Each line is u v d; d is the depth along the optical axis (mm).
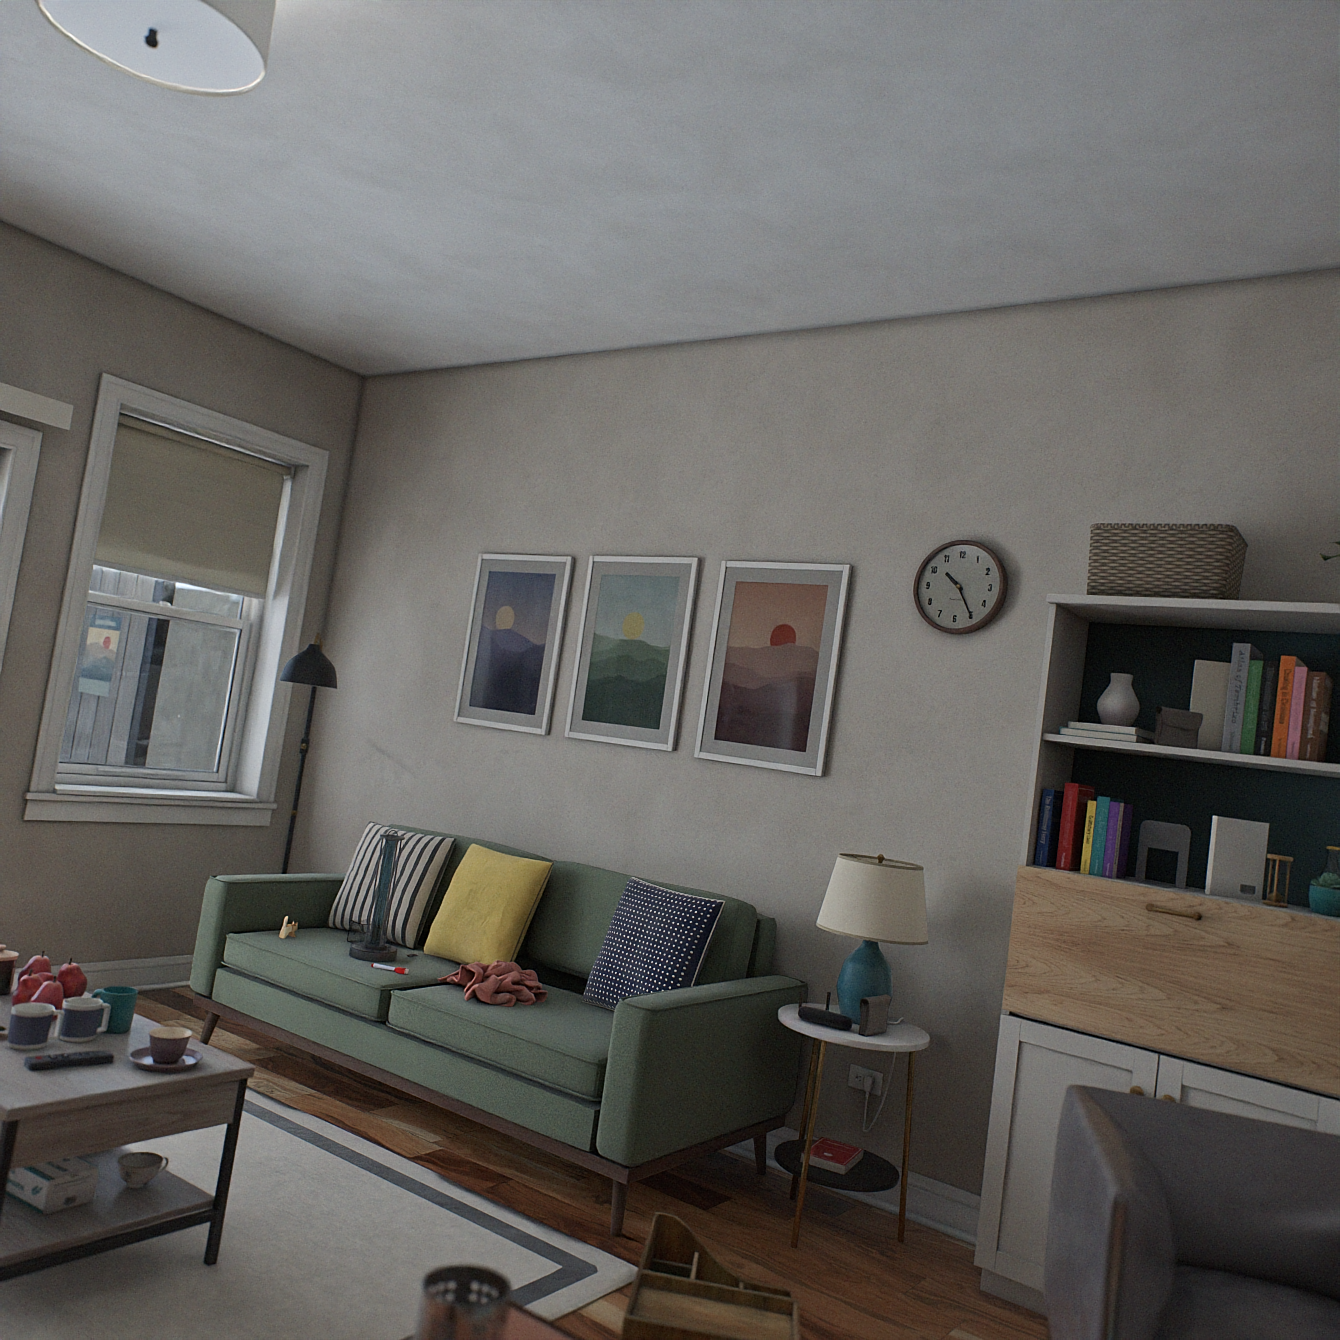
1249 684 2974
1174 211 3075
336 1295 2638
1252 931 2845
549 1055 3290
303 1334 2463
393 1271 2783
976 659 3704
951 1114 3560
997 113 2739
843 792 3906
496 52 2773
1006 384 3771
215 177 3675
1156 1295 1887
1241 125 2665
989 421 3787
